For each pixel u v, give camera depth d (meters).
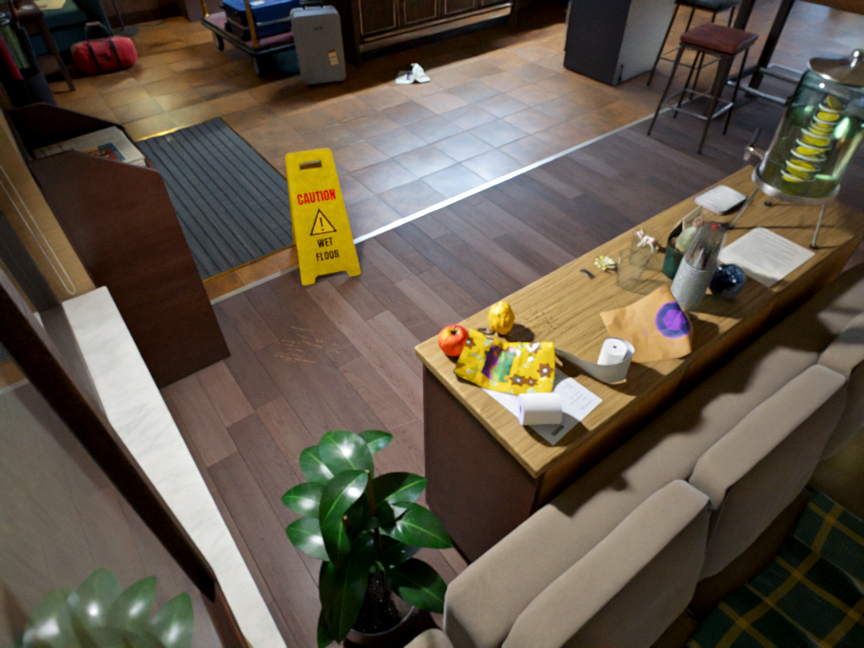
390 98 4.331
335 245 2.719
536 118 4.069
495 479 1.298
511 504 1.284
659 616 1.100
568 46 4.600
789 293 1.540
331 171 2.549
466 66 4.780
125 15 5.527
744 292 1.455
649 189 3.381
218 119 4.086
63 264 1.722
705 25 3.518
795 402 1.236
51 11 4.545
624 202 3.283
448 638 1.123
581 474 1.306
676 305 1.314
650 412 1.364
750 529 1.234
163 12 5.705
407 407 2.246
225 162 3.641
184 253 2.030
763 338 1.447
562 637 0.904
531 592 0.999
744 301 1.431
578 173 3.519
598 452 1.285
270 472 2.044
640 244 1.588
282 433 2.163
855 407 1.392
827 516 1.441
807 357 1.388
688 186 3.402
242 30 4.443
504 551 1.052
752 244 1.599
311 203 2.592
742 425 1.206
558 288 1.471
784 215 1.701
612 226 3.114
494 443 1.217
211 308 2.241
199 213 3.227
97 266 1.865
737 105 4.172
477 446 1.300
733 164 3.584
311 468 1.356
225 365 2.411
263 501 1.963
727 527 1.171
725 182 1.837
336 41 4.289
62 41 4.679
